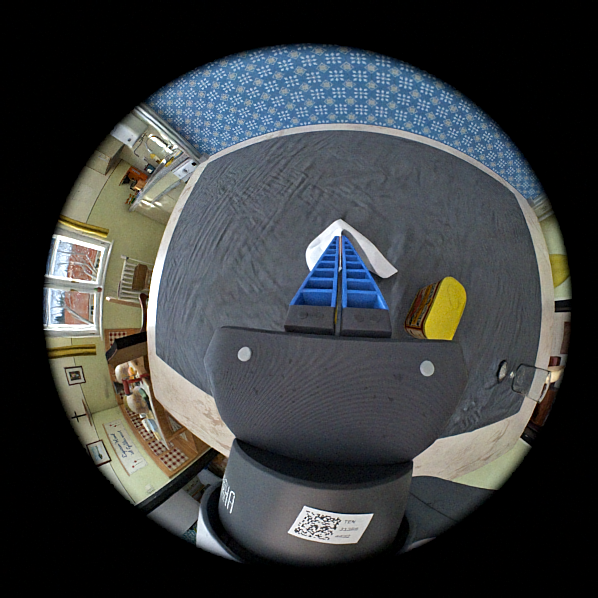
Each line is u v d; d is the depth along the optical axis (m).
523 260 0.138
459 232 0.216
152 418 0.571
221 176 0.381
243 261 0.322
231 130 0.312
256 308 0.308
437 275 0.232
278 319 0.296
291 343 0.053
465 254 0.213
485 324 0.194
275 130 0.349
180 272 0.380
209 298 0.340
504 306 0.175
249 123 0.294
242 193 0.344
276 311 0.298
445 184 0.219
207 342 0.336
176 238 0.407
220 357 0.052
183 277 0.374
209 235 0.358
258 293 0.309
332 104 0.210
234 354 0.053
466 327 0.209
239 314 0.317
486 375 0.180
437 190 0.227
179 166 0.557
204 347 0.339
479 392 0.181
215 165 0.406
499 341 0.175
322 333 0.067
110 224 0.606
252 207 0.330
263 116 0.268
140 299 0.802
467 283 0.212
